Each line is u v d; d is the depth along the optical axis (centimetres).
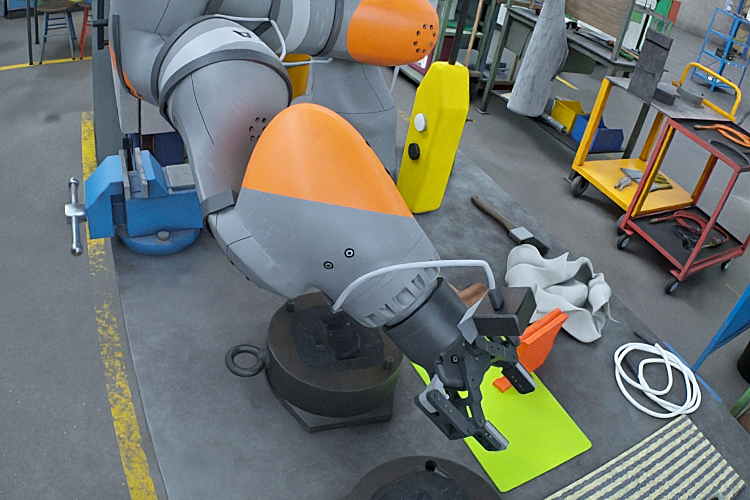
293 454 63.5
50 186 243.8
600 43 320.7
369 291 46.6
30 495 124.6
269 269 46.0
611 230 302.5
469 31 393.3
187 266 87.4
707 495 64.1
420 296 47.7
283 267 46.2
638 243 296.6
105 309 189.3
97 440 145.9
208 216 48.9
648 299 253.6
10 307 178.3
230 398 68.5
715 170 432.9
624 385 81.6
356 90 100.0
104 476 136.9
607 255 279.6
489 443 49.2
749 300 193.5
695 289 268.7
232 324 79.1
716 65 1003.9
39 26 448.2
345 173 45.0
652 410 77.7
